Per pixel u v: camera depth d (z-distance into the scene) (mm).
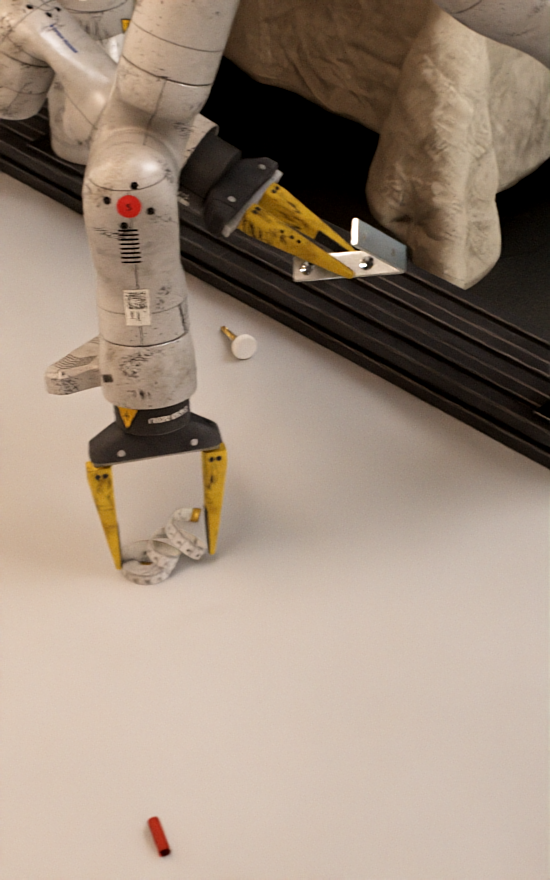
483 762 1453
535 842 1396
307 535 1644
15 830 1401
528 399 1722
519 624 1564
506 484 1696
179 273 1475
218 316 1883
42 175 2041
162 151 1445
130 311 1471
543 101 3076
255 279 1866
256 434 1746
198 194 1549
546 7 1437
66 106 1557
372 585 1598
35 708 1491
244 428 1752
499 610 1576
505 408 1712
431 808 1419
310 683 1513
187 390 1515
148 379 1493
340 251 1571
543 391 1731
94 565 1614
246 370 1818
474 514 1665
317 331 1840
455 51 2792
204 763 1450
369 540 1639
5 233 1990
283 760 1453
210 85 1418
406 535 1644
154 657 1534
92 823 1406
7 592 1588
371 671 1524
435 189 2899
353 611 1574
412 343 1791
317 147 3556
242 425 1755
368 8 2921
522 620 1568
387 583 1600
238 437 1742
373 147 3745
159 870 1375
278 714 1488
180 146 1474
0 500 1675
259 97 3888
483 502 1677
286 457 1722
